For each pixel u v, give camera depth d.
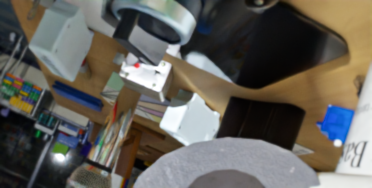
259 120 0.456
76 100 0.935
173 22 0.155
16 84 5.367
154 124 0.941
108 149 0.555
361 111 0.213
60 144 7.477
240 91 0.465
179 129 0.537
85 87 0.850
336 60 0.302
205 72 0.451
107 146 0.555
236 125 0.474
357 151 0.200
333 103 0.384
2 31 5.760
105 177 0.550
